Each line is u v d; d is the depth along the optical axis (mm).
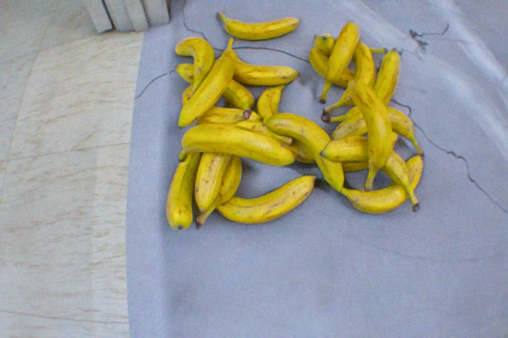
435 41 688
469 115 612
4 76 671
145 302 490
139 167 572
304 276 505
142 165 573
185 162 535
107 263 511
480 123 605
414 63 658
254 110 610
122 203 548
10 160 582
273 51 662
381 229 529
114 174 568
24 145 594
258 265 512
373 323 475
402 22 707
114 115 612
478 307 472
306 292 496
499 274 491
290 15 704
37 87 649
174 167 571
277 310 487
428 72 650
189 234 530
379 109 463
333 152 476
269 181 561
